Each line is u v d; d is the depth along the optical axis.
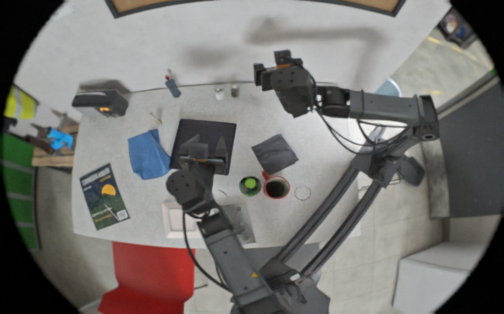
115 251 0.931
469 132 1.055
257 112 0.896
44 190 1.422
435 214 1.410
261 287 0.315
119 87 0.865
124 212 0.756
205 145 0.457
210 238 0.410
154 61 0.729
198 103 0.900
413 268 1.136
